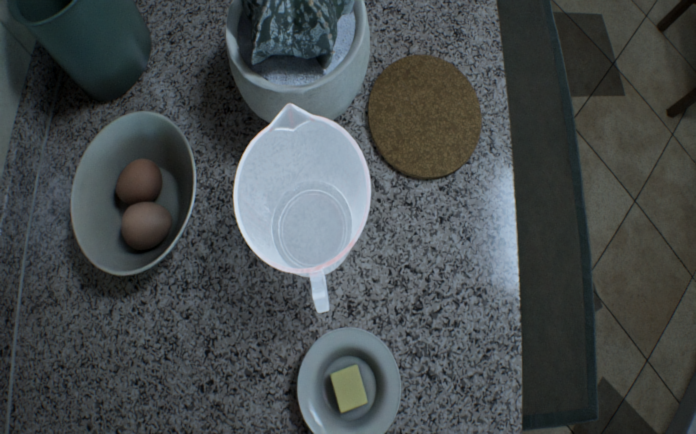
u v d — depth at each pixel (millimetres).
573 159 1462
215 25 540
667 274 1365
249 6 400
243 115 509
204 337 448
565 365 1295
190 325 451
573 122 1497
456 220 479
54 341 442
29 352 438
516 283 462
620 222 1411
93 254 418
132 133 464
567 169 1453
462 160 486
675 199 1433
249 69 422
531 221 1408
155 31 540
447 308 456
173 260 467
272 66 426
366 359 437
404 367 442
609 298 1348
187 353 443
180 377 437
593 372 1287
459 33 537
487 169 493
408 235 475
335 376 420
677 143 1488
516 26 1592
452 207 482
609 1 1643
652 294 1349
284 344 447
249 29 438
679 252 1384
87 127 507
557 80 1537
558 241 1392
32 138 477
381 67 524
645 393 1268
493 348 446
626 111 1516
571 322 1327
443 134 493
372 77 521
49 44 400
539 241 1392
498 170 493
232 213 480
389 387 419
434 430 426
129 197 448
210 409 430
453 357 444
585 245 1388
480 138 502
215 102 513
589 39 1591
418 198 485
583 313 1334
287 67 426
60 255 467
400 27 538
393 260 468
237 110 510
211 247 471
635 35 1605
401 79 510
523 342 1315
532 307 1341
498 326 451
